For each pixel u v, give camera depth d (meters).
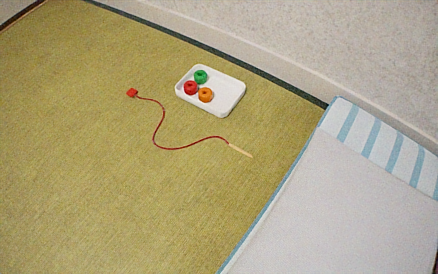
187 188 0.454
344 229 0.285
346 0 0.369
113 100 0.556
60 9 0.776
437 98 0.380
